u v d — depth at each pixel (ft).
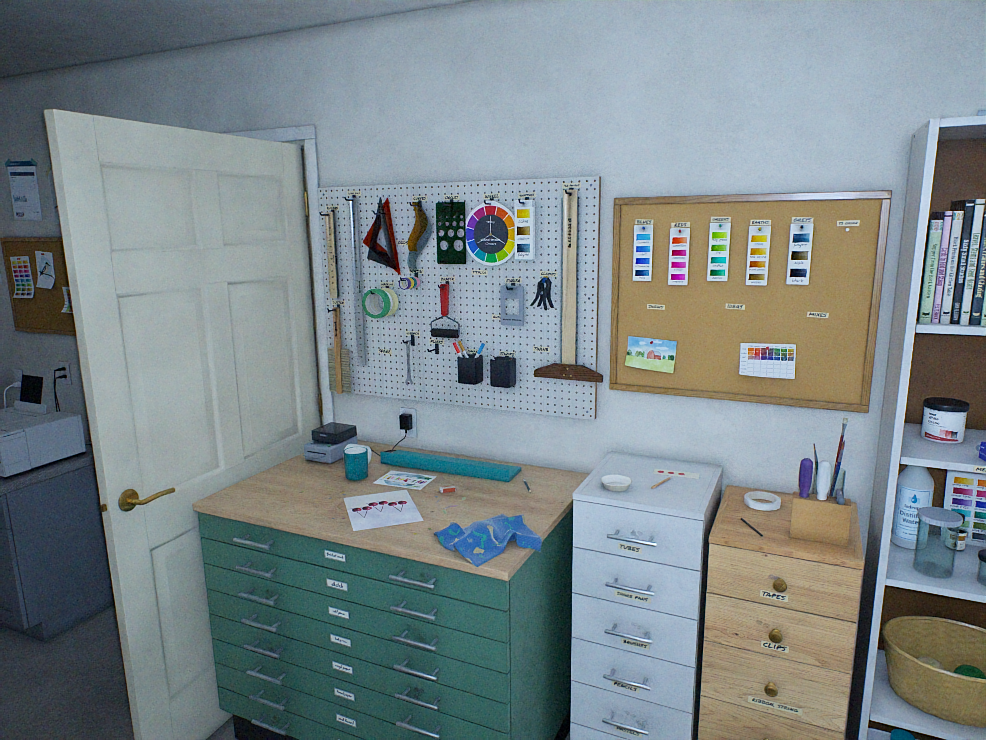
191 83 9.127
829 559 5.606
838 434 6.612
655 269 6.992
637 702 6.624
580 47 6.915
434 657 6.179
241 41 8.652
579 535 6.532
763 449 6.937
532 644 6.381
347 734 6.858
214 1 7.176
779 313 6.578
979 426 6.079
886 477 5.624
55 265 10.993
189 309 7.153
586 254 7.312
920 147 5.292
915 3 5.704
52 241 10.907
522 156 7.397
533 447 8.040
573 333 7.425
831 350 6.450
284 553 6.728
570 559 7.264
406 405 8.687
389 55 7.825
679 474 6.899
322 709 6.941
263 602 6.789
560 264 7.374
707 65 6.458
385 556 6.188
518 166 7.438
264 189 8.044
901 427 5.369
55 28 8.072
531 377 7.785
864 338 6.314
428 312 8.189
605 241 7.198
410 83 7.784
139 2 7.175
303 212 8.695
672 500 6.277
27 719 8.199
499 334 7.848
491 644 5.881
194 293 7.223
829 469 5.751
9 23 7.849
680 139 6.688
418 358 8.377
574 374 7.478
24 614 9.425
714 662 6.207
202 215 7.212
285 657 7.021
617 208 7.012
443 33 7.499
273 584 6.881
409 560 6.080
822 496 5.810
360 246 8.412
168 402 6.991
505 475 7.559
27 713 8.300
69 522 9.898
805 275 6.396
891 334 6.143
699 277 6.825
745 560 5.902
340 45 8.067
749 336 6.735
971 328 5.057
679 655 6.339
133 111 9.669
